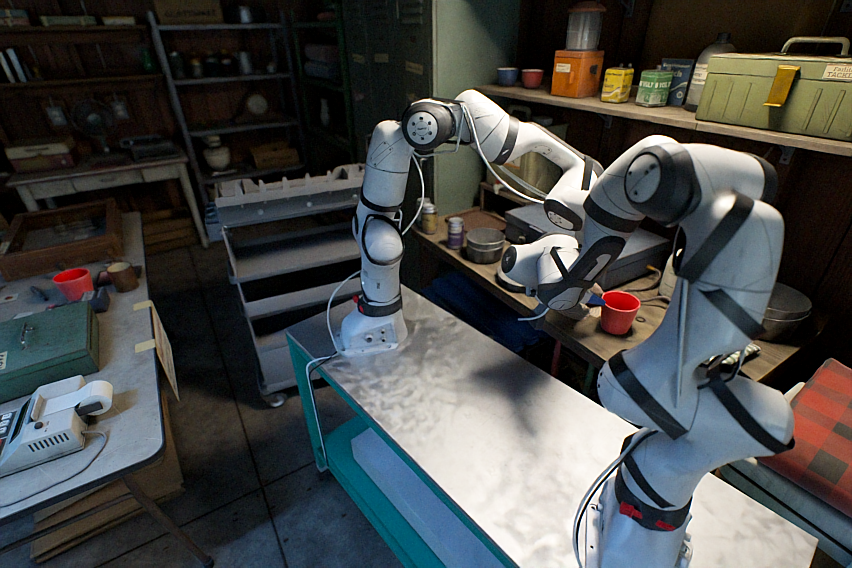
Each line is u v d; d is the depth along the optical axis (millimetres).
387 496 1443
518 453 963
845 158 1153
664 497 689
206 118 3809
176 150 3421
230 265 1909
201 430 1977
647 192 598
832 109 931
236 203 1493
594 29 1710
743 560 766
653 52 1535
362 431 1689
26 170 2908
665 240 1513
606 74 1401
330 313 1444
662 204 589
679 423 612
